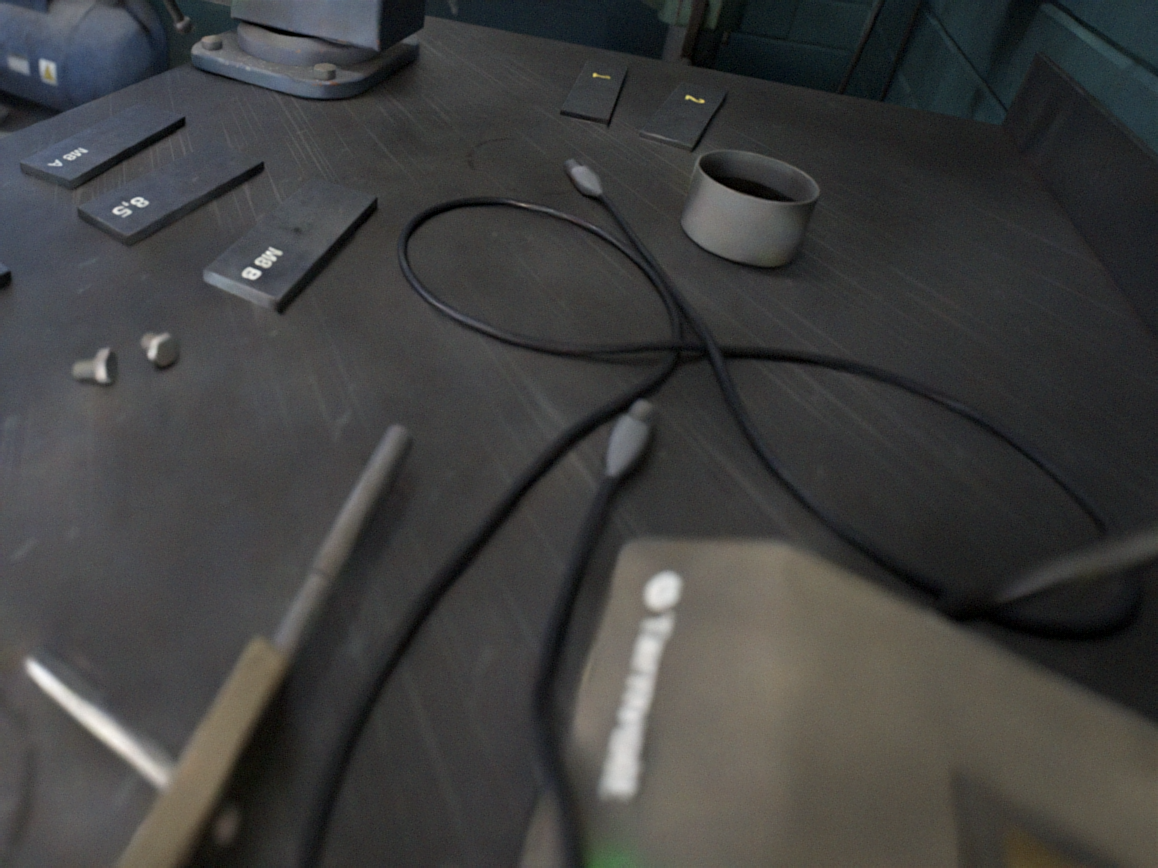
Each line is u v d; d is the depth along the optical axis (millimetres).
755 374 324
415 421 293
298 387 308
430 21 847
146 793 181
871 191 488
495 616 223
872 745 139
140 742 177
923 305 374
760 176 440
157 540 243
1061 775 135
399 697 202
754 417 300
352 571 235
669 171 507
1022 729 142
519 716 199
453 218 440
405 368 321
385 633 217
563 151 532
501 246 413
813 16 1446
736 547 183
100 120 558
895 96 1012
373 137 544
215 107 588
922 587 234
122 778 183
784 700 145
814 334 350
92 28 2087
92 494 258
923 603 231
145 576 231
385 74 655
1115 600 230
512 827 177
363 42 611
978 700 146
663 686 160
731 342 343
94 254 394
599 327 350
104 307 353
